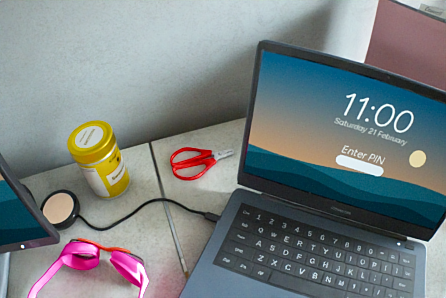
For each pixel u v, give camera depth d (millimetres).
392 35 460
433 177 307
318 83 326
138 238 405
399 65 482
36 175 489
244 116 611
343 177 364
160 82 486
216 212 433
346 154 349
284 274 347
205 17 428
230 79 531
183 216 430
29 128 448
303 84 334
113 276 363
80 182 477
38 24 337
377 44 500
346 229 384
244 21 454
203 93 534
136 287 354
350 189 367
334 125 340
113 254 344
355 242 368
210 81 520
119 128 524
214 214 417
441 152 290
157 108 523
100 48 404
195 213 433
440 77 418
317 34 516
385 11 444
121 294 346
